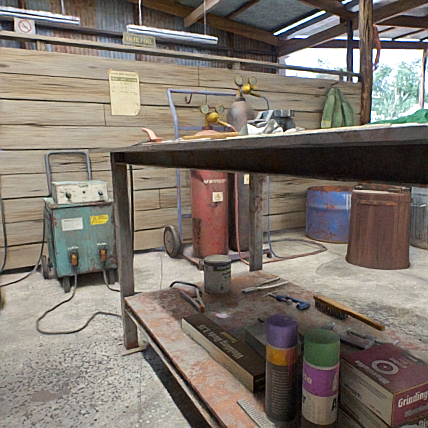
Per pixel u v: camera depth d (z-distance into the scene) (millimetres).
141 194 2823
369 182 390
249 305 1351
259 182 1671
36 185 2470
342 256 2766
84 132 2561
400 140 279
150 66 2704
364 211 2464
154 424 1094
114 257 2228
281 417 756
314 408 681
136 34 6820
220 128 2767
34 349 1529
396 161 400
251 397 847
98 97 2568
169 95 2642
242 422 769
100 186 2114
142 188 2819
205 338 1035
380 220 2405
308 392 685
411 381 625
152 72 2718
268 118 1498
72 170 2562
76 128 2532
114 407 1170
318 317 1243
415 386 613
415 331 1616
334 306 1243
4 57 2275
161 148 723
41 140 2442
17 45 6107
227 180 2746
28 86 2359
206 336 1038
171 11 7006
